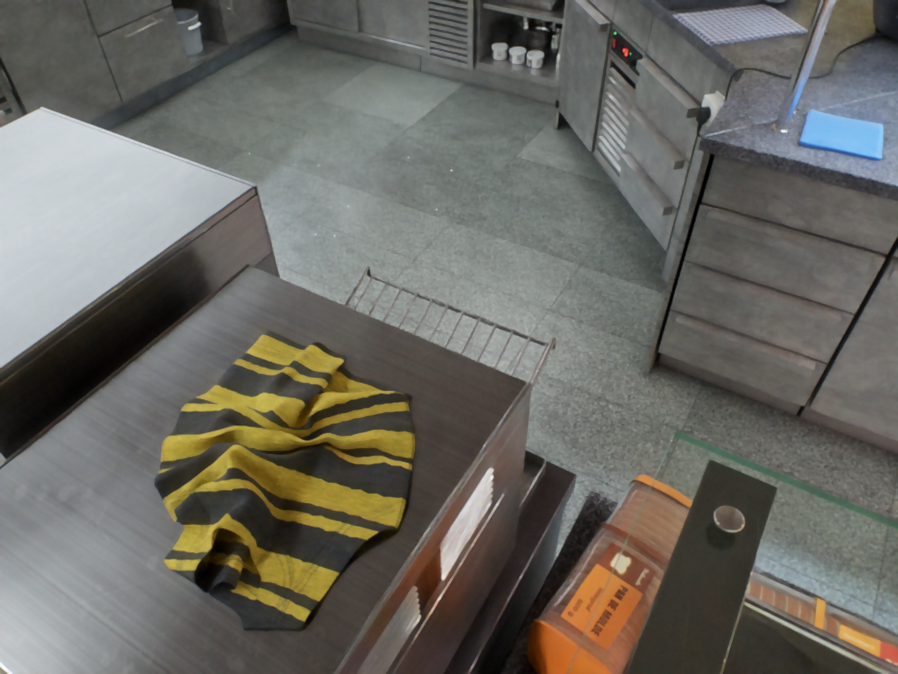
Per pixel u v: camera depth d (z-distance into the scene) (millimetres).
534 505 974
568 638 781
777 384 2092
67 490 582
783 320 1942
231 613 506
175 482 575
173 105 3788
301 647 488
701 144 1725
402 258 2820
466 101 3757
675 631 377
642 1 2417
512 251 2838
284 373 645
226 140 3512
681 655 368
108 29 3317
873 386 1924
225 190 814
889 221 1637
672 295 2146
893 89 1866
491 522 709
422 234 2930
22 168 857
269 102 3792
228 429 584
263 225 858
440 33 3704
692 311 2086
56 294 689
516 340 2481
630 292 2649
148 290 735
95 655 486
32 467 599
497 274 2738
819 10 1517
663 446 2147
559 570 959
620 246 2848
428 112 3679
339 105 3752
